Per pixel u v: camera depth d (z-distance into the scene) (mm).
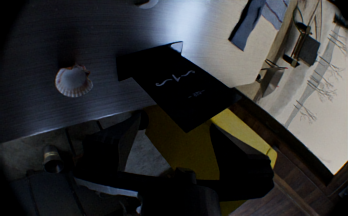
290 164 1993
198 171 1288
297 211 1872
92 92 289
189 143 1358
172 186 98
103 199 1253
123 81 325
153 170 2970
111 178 115
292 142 2091
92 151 114
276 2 509
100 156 117
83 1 177
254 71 767
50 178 1163
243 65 640
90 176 108
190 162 1338
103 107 329
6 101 162
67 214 980
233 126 1421
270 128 2349
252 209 2578
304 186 1809
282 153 2074
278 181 1745
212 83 294
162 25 299
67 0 159
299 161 1878
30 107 206
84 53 233
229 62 551
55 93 233
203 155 1255
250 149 139
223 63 530
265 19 535
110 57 272
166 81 283
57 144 1241
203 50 425
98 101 311
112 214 1149
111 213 1153
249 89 3734
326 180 1629
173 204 87
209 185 118
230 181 120
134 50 297
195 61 433
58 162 1218
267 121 2372
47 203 956
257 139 1536
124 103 362
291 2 2592
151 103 423
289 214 1988
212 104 254
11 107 174
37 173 1118
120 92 336
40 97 214
